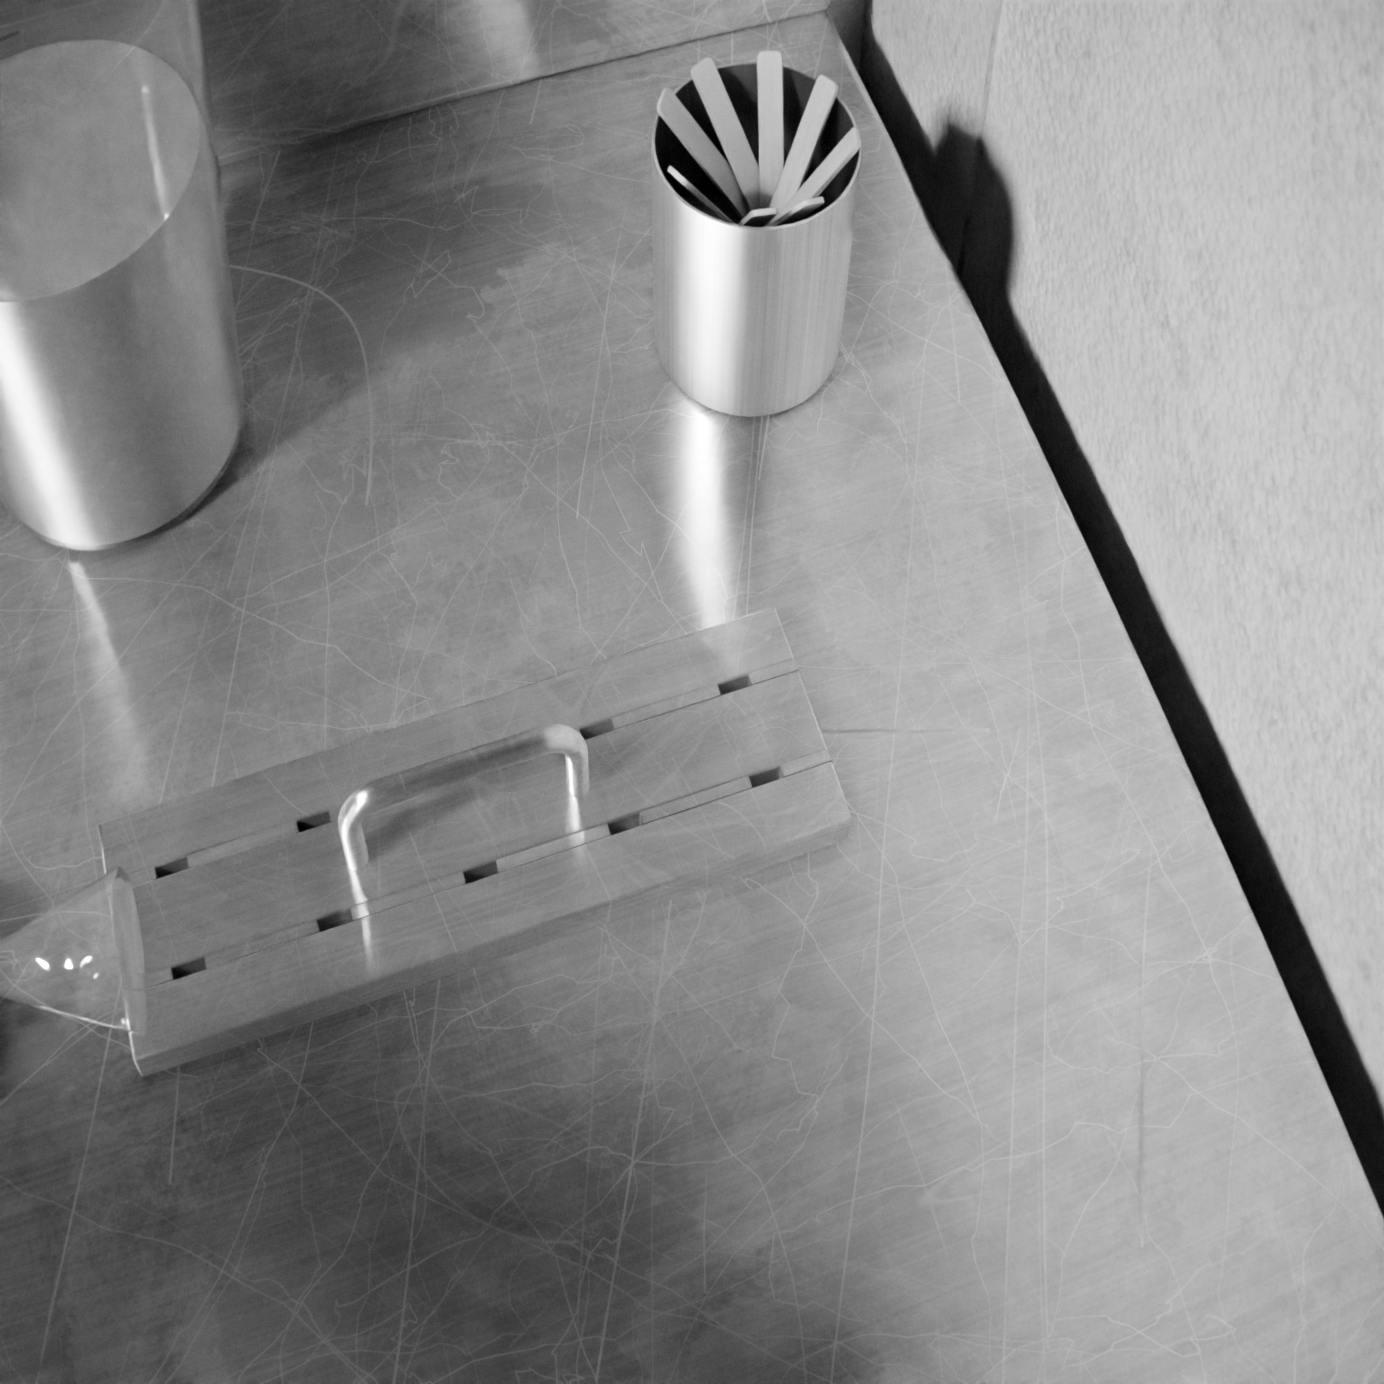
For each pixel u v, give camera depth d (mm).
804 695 658
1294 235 569
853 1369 556
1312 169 550
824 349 723
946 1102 599
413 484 714
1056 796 655
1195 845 646
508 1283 567
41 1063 596
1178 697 730
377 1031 606
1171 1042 610
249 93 774
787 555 702
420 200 789
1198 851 645
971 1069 605
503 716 651
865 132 815
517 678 673
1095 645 686
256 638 679
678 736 649
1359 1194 584
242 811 630
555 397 737
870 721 668
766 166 707
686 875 623
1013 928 630
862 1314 565
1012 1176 587
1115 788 657
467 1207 578
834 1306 566
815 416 735
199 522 704
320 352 746
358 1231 573
